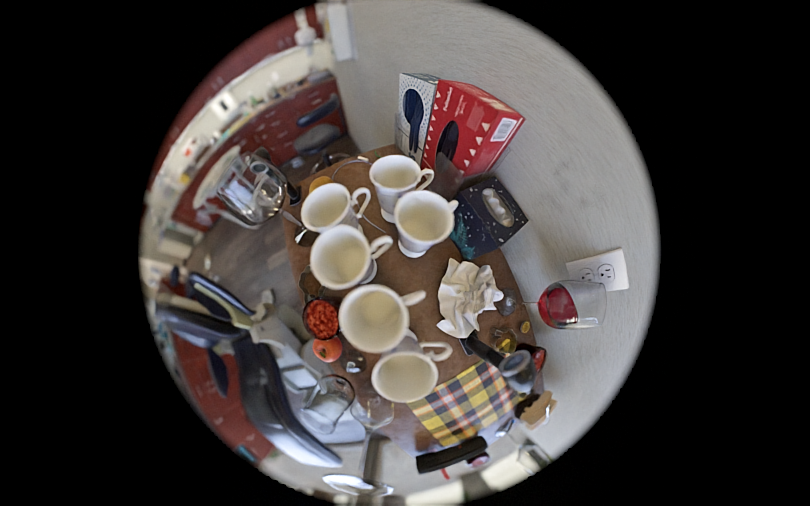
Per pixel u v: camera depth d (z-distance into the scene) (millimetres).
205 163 501
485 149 166
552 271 188
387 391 136
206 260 1048
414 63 185
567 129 66
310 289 287
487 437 162
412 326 276
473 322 243
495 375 237
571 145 74
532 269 241
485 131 133
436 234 250
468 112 134
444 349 262
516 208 213
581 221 107
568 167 96
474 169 216
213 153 519
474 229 230
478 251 249
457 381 238
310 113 486
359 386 233
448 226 192
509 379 99
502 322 276
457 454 121
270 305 762
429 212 241
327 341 217
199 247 1107
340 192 212
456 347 263
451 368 249
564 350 155
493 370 241
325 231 180
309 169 1435
